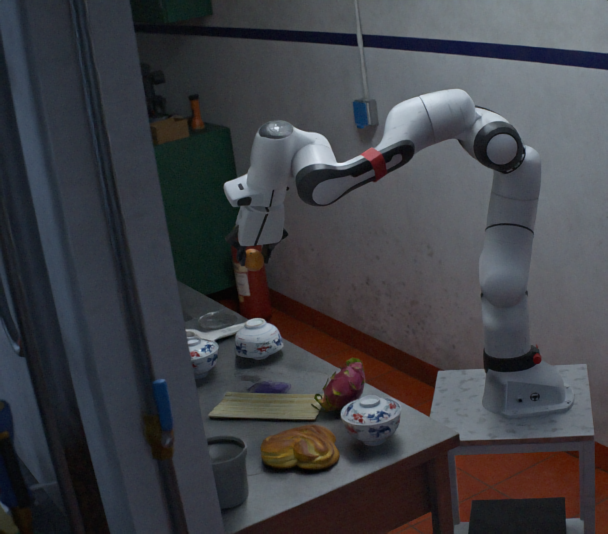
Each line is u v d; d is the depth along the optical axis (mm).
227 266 5264
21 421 2238
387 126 2205
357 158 2162
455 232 3771
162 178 4969
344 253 4494
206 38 5055
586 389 2520
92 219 1489
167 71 5569
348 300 4579
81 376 1647
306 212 4681
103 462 1689
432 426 2096
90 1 1415
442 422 2463
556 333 3440
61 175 1450
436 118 2198
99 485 1765
